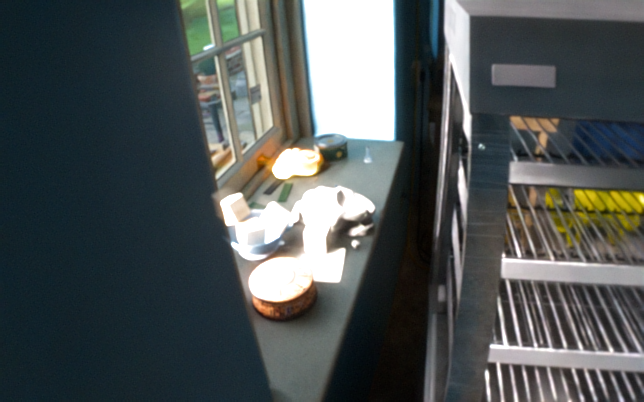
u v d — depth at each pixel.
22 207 0.155
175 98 0.252
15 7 0.140
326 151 1.232
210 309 0.317
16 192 0.152
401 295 1.880
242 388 0.383
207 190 0.301
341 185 1.132
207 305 0.312
